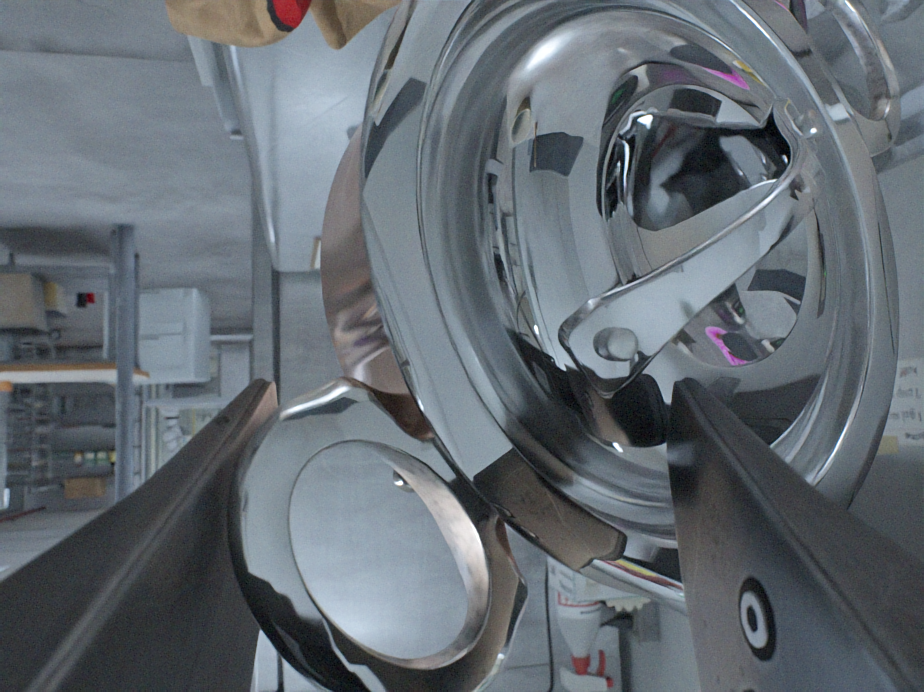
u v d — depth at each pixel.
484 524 0.093
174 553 0.070
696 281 0.097
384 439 0.088
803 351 0.118
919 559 0.063
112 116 2.706
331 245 0.119
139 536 0.067
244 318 7.675
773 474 0.075
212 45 0.972
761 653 0.072
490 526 0.093
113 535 0.067
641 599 1.224
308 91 0.683
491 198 0.098
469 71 0.108
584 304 0.098
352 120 0.751
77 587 0.061
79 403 9.191
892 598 0.058
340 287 0.115
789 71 0.137
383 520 1.503
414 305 0.090
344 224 0.113
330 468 1.493
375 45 0.605
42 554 0.065
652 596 0.102
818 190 0.101
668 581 0.104
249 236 4.450
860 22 0.153
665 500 0.115
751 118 0.120
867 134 0.149
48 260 4.851
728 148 0.120
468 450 0.091
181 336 5.876
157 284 5.764
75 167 3.202
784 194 0.097
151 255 4.825
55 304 4.407
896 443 0.865
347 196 0.113
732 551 0.079
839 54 0.652
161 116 2.723
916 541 0.840
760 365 0.112
